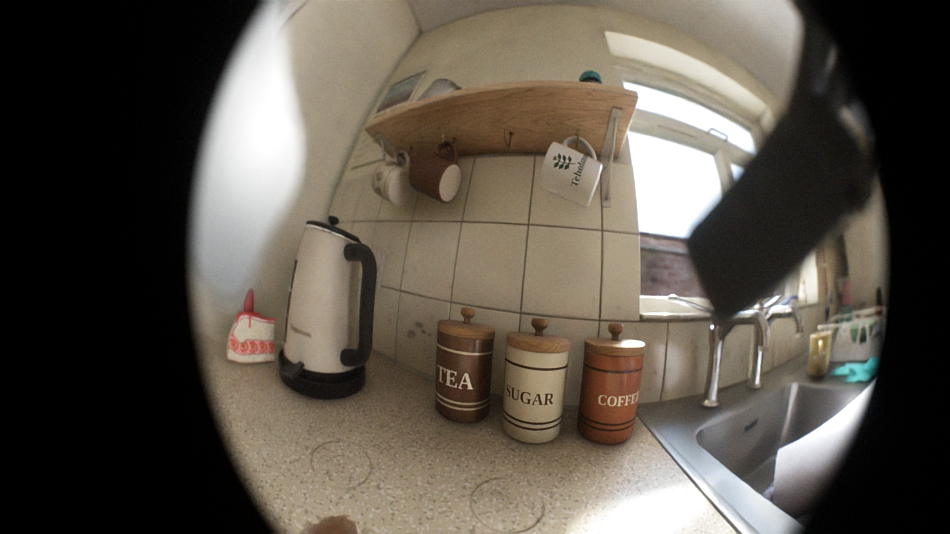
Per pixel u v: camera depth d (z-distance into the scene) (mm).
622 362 233
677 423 232
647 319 356
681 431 206
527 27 610
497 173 445
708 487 85
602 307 368
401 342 386
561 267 390
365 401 189
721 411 216
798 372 174
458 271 406
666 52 567
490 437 219
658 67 654
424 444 166
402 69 658
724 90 576
